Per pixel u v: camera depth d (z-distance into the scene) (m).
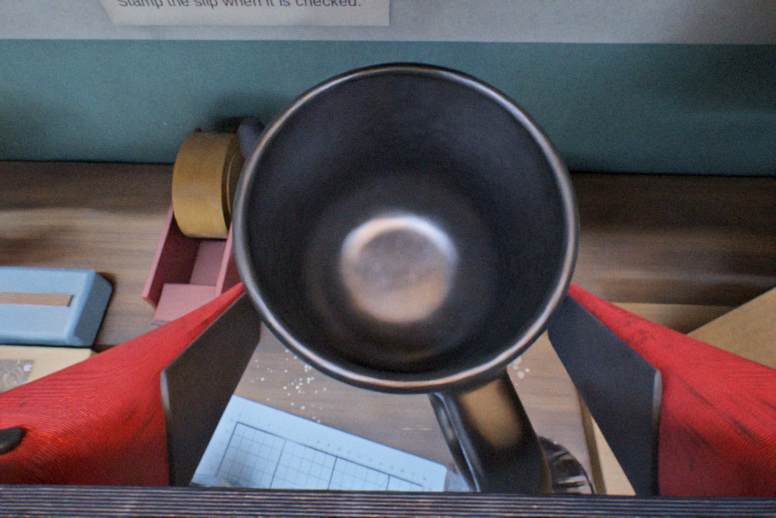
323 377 0.479
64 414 0.065
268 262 0.133
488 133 0.142
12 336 0.460
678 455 0.069
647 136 0.552
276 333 0.105
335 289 0.191
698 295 0.513
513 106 0.126
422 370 0.165
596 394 0.096
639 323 0.090
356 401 0.465
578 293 0.110
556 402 0.458
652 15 0.417
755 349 0.308
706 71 0.467
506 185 0.153
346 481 0.425
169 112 0.559
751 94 0.489
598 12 0.418
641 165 0.599
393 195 0.202
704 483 0.063
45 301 0.471
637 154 0.581
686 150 0.570
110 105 0.554
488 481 0.098
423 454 0.437
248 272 0.111
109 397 0.071
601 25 0.429
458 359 0.159
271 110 0.547
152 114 0.564
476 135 0.149
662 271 0.530
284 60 0.483
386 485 0.422
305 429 0.450
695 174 0.609
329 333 0.176
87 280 0.489
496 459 0.099
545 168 0.122
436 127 0.157
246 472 0.431
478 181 0.171
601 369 0.093
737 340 0.324
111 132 0.597
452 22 0.435
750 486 0.056
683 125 0.533
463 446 0.102
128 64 0.498
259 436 0.447
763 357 0.301
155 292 0.440
